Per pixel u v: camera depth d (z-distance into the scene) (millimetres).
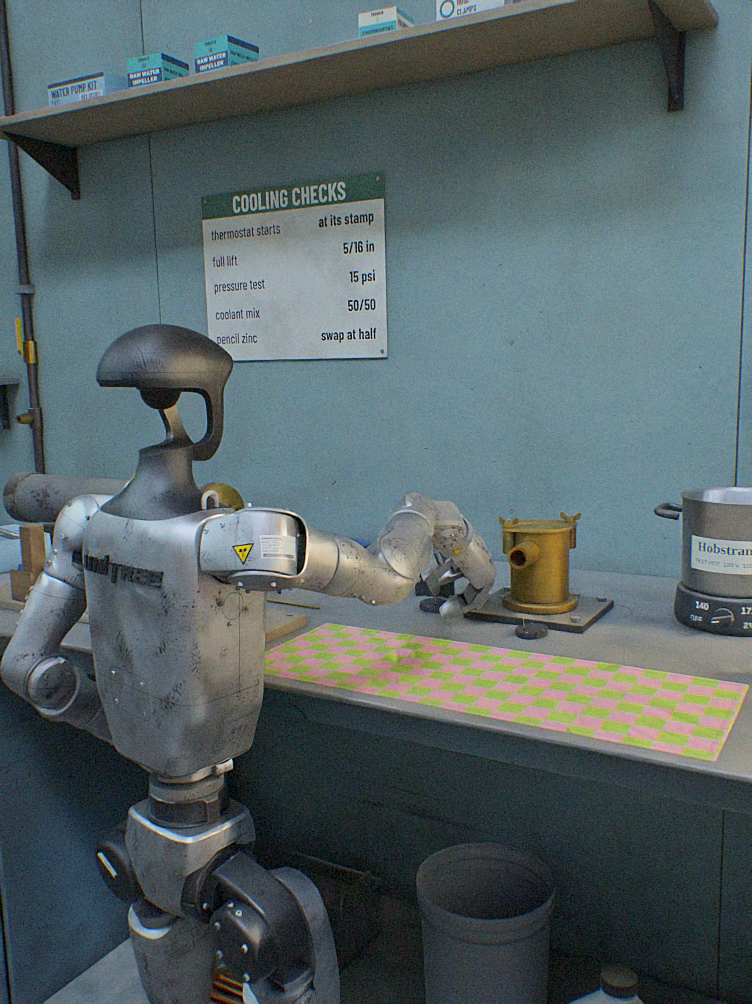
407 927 1808
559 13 1339
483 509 1729
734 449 1490
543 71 1552
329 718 1123
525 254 1615
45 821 1606
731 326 1464
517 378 1656
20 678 1078
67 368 2224
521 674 1114
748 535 1221
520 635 1253
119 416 2162
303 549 979
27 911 1584
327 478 1895
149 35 1951
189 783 1055
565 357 1606
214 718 982
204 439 1017
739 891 1596
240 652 995
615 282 1544
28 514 2005
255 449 1977
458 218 1667
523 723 969
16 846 1556
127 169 2037
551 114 1556
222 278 1946
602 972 1229
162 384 949
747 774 844
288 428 1925
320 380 1867
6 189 2236
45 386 2272
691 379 1507
